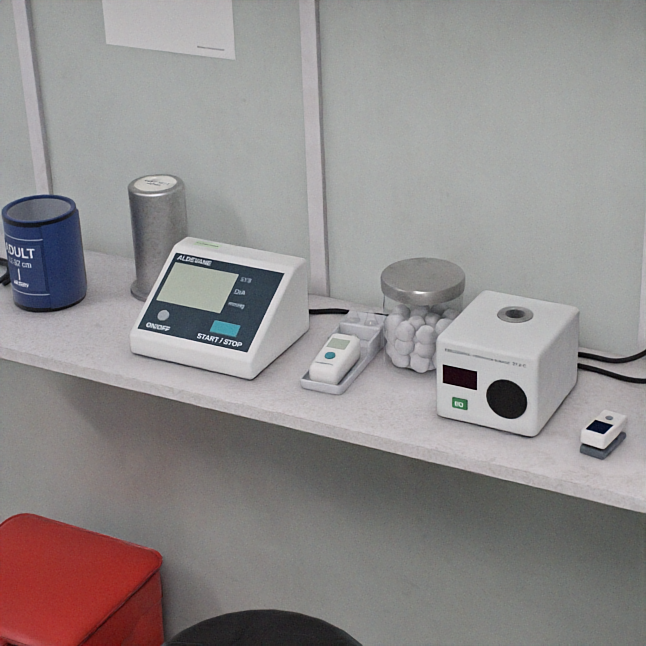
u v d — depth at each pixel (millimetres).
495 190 2012
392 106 2032
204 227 2268
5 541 2546
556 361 1840
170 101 2201
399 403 1917
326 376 1942
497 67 1937
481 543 2270
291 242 2204
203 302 2035
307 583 2474
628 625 2205
